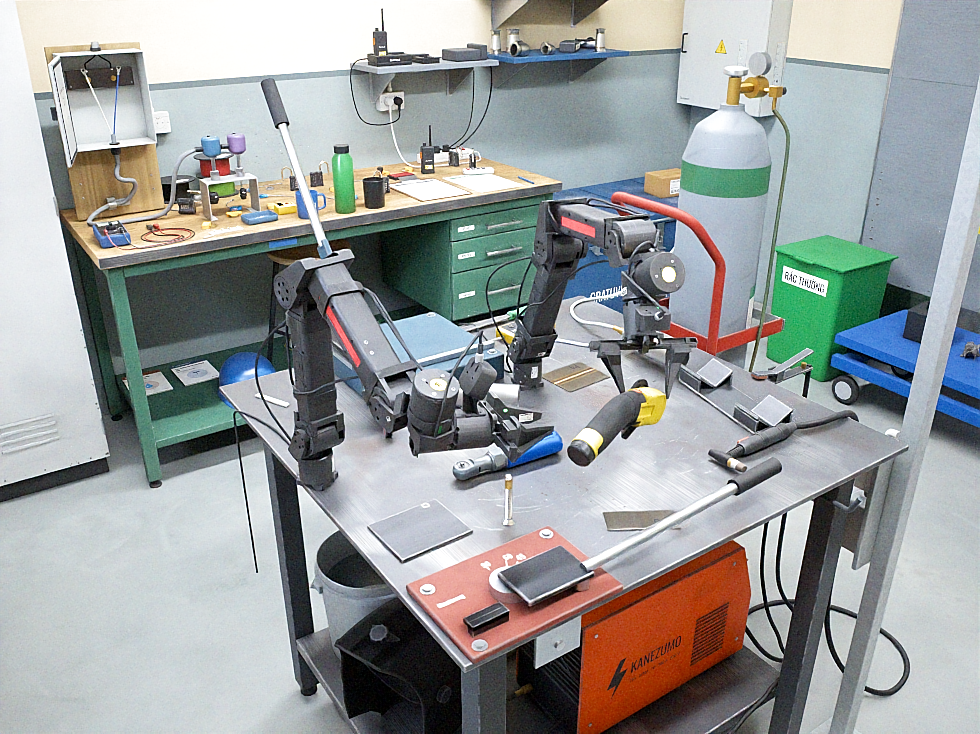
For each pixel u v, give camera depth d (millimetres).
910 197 3760
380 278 4017
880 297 3787
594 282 3952
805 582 1776
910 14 3559
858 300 3700
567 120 4310
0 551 2678
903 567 2627
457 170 3717
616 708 1790
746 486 1371
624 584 1256
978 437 3358
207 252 2822
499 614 1153
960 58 3435
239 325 3698
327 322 1266
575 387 1834
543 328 1730
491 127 4070
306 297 1303
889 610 2451
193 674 2221
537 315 1694
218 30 3226
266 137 3476
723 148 2054
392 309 4116
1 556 2655
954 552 2694
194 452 3237
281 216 3036
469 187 3432
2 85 2466
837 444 1624
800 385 3773
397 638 1628
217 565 2628
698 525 1389
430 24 3708
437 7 3698
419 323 2005
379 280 4018
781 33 4105
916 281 3832
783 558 2670
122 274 2691
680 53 4579
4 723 2064
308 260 1245
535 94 4146
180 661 2262
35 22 2879
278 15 3332
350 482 1500
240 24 3263
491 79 3795
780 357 3960
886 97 3738
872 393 3704
